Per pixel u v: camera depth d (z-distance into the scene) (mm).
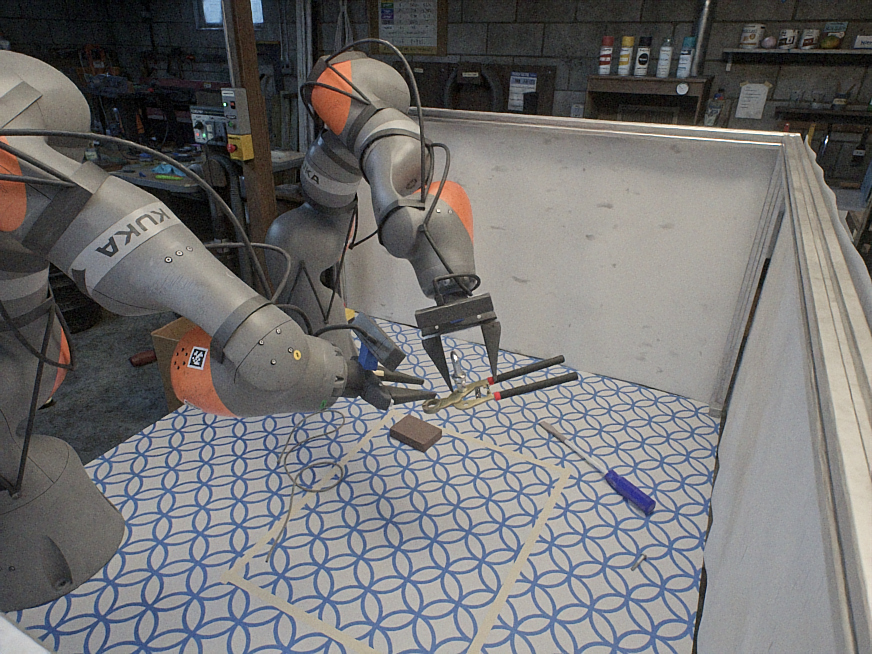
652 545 1041
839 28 2996
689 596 946
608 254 1433
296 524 1074
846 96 3090
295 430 1332
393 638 872
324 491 1153
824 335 348
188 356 675
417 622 896
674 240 1352
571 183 1415
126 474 1191
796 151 999
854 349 337
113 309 655
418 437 1274
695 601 938
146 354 3060
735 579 684
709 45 3376
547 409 1422
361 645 861
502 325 1668
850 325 363
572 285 1514
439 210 935
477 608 920
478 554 1017
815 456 284
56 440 965
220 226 2933
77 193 603
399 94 1175
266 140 2649
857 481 232
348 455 1254
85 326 3415
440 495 1147
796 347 640
